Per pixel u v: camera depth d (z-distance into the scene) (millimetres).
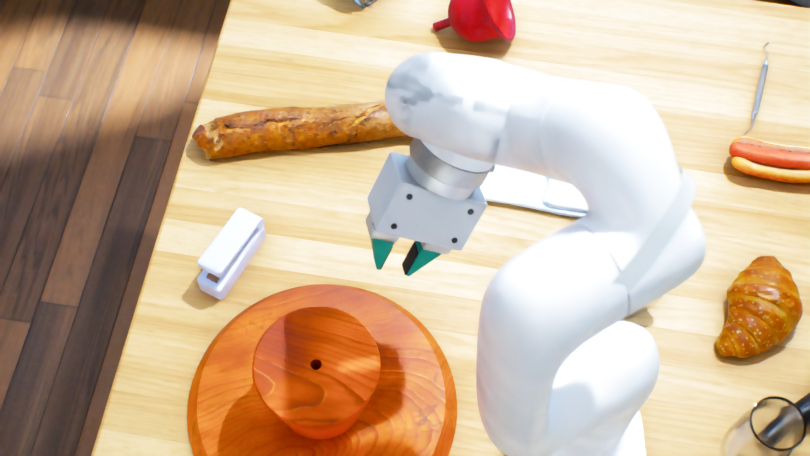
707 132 1410
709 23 1497
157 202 2334
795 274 1314
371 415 1192
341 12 1494
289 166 1374
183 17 2575
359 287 1296
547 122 806
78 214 2317
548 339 772
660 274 790
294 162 1377
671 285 805
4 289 2230
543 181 1362
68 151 2392
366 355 1119
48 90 2469
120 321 2201
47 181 2354
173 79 2489
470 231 1059
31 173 2363
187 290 1290
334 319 1137
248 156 1380
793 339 1273
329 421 1084
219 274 1244
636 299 790
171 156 2390
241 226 1277
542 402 840
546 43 1474
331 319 1137
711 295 1299
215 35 2551
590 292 771
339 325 1134
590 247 780
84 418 2102
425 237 1053
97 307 2215
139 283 2242
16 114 2436
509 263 796
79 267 2257
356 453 1172
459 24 1427
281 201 1350
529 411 850
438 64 901
